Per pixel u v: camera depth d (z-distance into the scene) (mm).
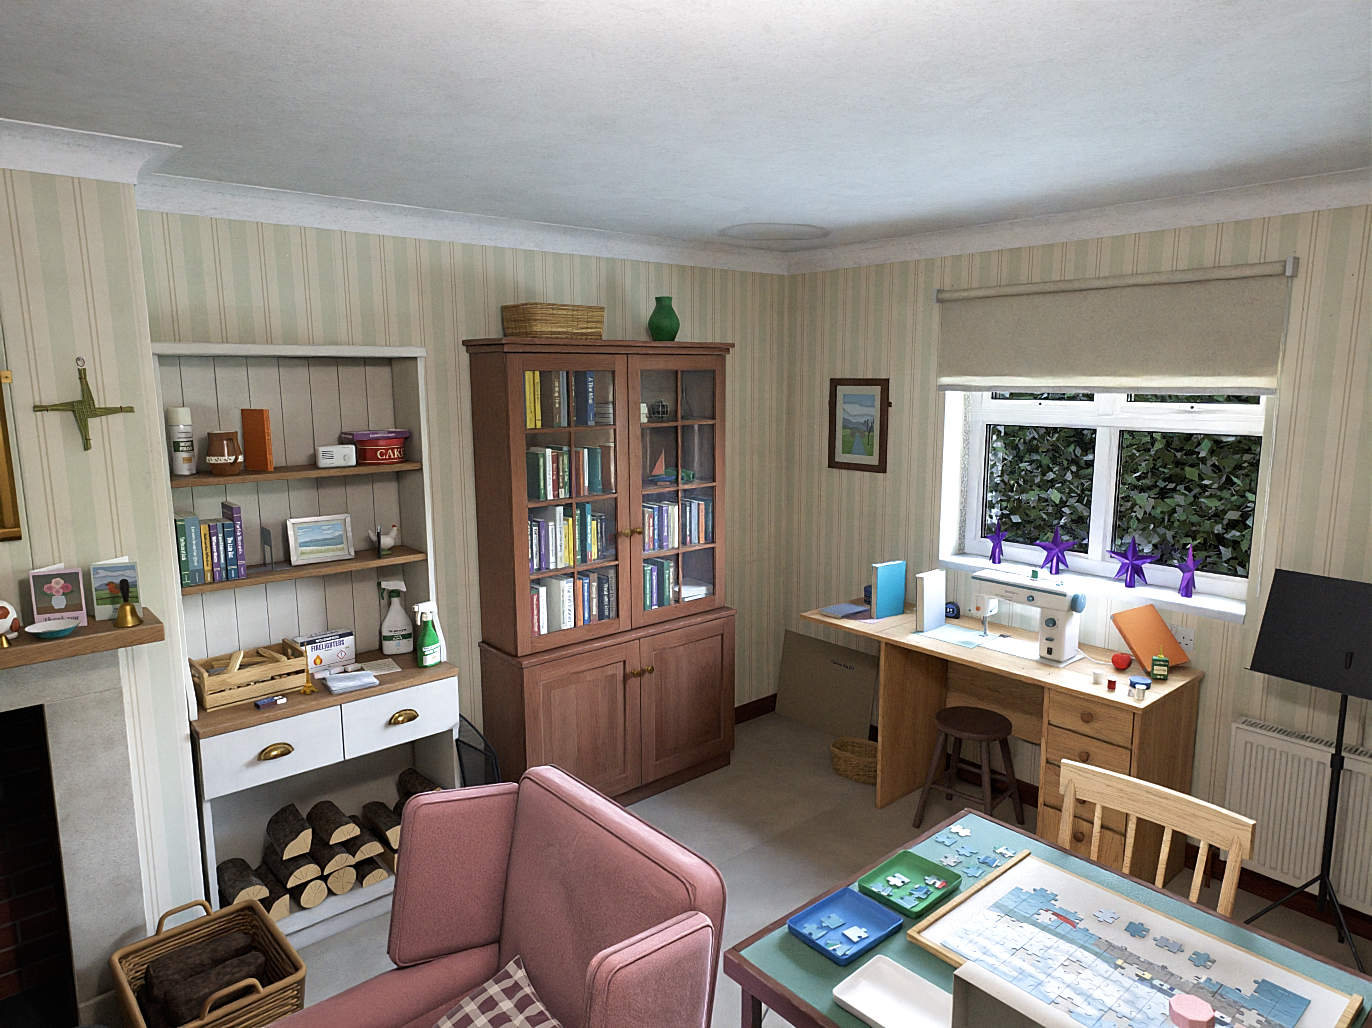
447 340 3288
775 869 3241
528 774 1878
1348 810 2758
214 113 1968
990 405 3890
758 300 4321
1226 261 2956
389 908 3006
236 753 2585
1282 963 1661
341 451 2875
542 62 1643
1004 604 3707
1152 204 3055
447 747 3110
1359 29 1532
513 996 1704
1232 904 1833
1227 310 2955
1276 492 2917
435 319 3248
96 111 1959
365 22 1457
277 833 2881
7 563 2190
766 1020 2496
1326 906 2928
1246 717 3017
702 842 3427
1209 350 3006
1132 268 3181
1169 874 3150
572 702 3421
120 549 2340
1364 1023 1513
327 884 2910
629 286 3804
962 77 1743
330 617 3091
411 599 3217
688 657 3801
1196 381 3046
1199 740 3181
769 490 4531
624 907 1572
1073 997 1554
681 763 3846
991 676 3736
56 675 2244
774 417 4492
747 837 3462
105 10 1417
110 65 1668
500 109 1934
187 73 1708
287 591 2985
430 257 3209
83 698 2288
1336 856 2801
